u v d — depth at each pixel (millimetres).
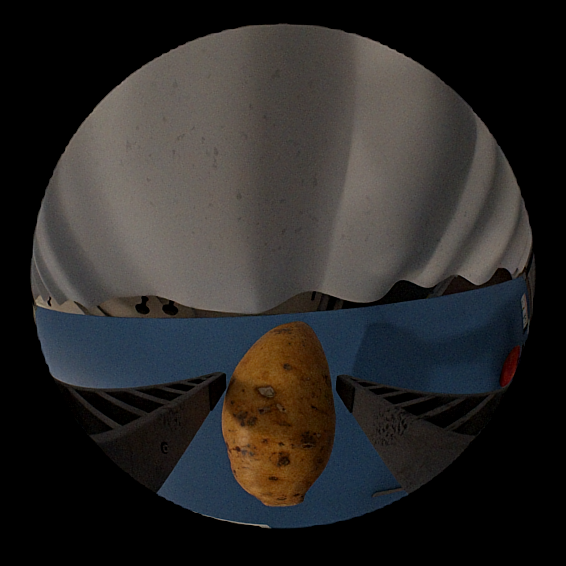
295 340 103
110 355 178
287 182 123
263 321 216
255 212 130
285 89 77
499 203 140
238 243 147
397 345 201
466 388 160
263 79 69
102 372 164
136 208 121
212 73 60
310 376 88
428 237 190
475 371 170
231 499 103
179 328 207
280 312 445
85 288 184
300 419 74
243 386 84
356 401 73
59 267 140
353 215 153
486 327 204
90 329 191
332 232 171
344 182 135
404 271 232
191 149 92
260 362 91
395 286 534
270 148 101
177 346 195
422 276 232
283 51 56
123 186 106
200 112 77
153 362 183
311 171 125
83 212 119
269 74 67
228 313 455
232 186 113
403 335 207
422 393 53
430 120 78
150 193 110
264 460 62
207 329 208
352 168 125
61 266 141
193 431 54
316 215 157
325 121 100
